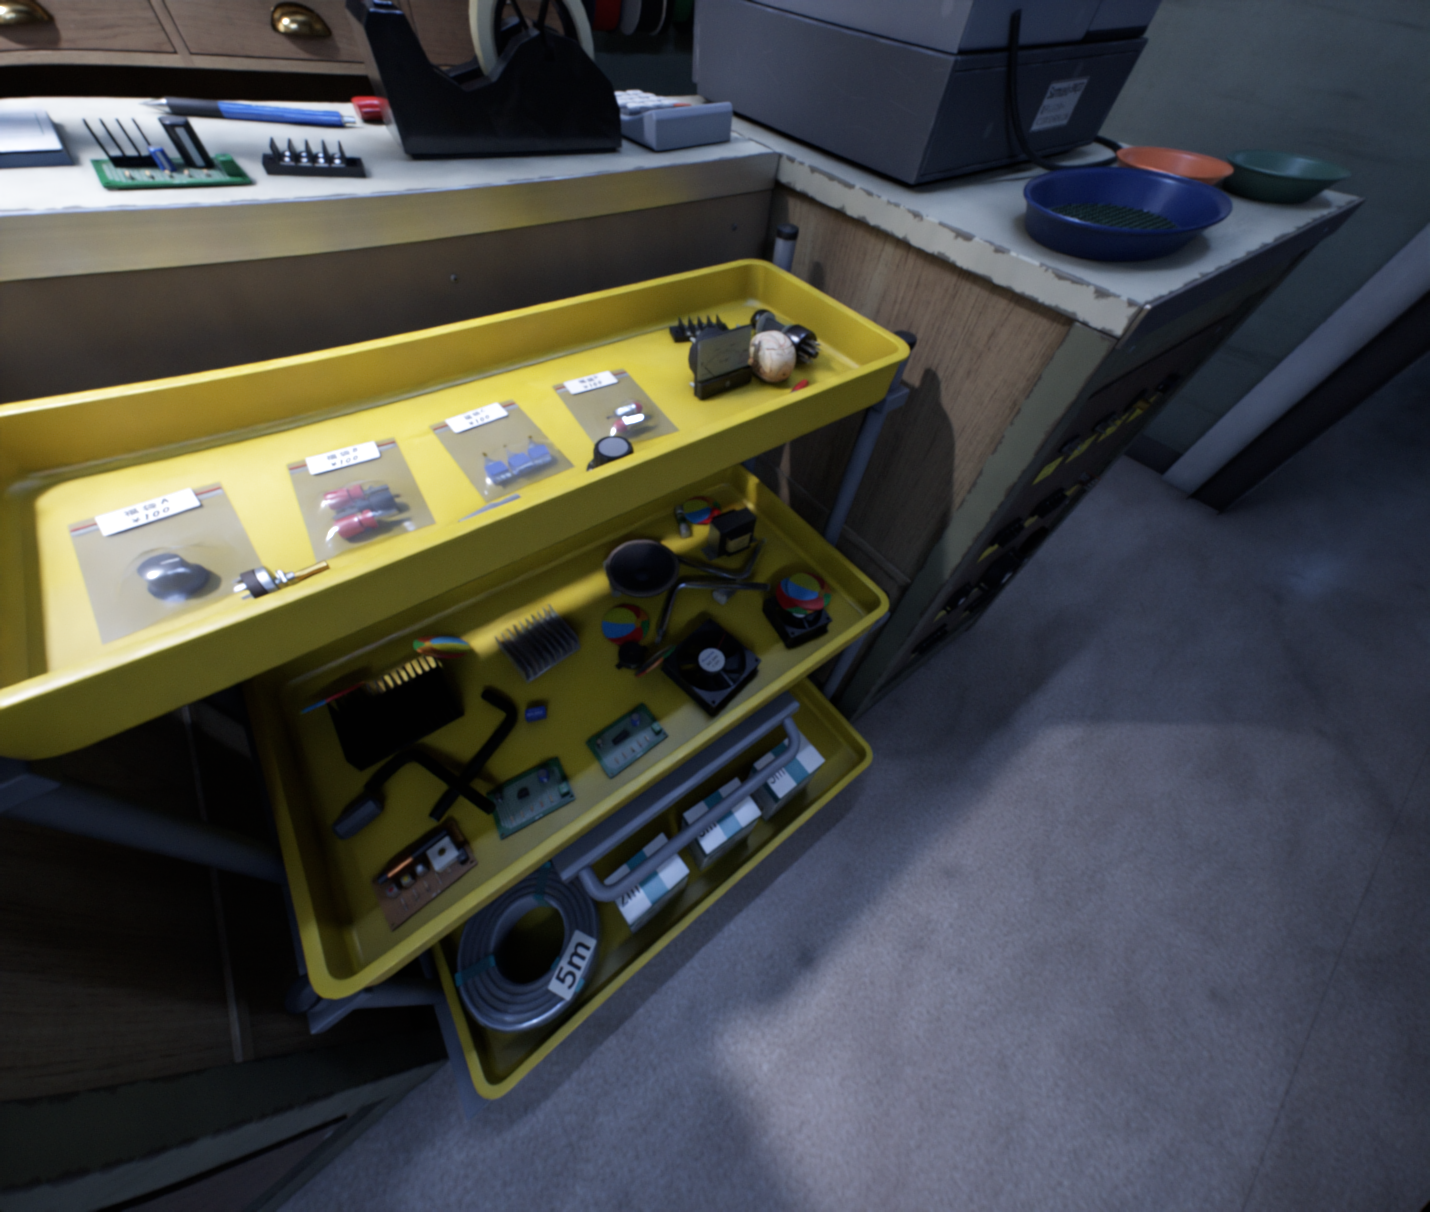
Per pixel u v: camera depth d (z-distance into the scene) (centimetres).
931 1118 68.0
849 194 50.6
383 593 29.0
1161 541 139.8
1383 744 107.6
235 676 27.0
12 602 28.5
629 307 50.3
